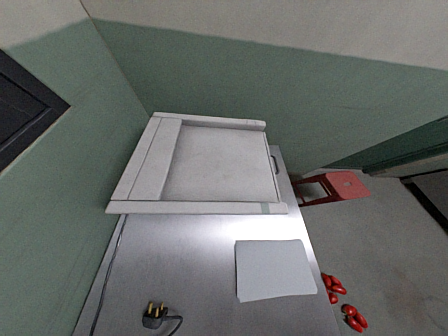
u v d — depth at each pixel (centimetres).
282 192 49.9
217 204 24.7
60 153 23.6
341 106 51.2
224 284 33.4
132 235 36.9
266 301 32.5
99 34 30.2
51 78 21.7
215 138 38.1
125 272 32.5
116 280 31.5
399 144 100.1
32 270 20.6
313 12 27.2
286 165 112.7
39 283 21.6
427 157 109.4
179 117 37.1
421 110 53.7
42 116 21.0
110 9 26.5
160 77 39.7
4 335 18.0
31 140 19.8
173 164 31.7
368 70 38.4
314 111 53.6
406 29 29.9
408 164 121.8
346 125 62.3
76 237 27.4
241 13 27.2
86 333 26.8
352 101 49.0
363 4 26.2
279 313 31.6
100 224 33.4
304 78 40.5
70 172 25.5
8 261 18.0
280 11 27.0
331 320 32.0
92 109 29.4
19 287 19.2
